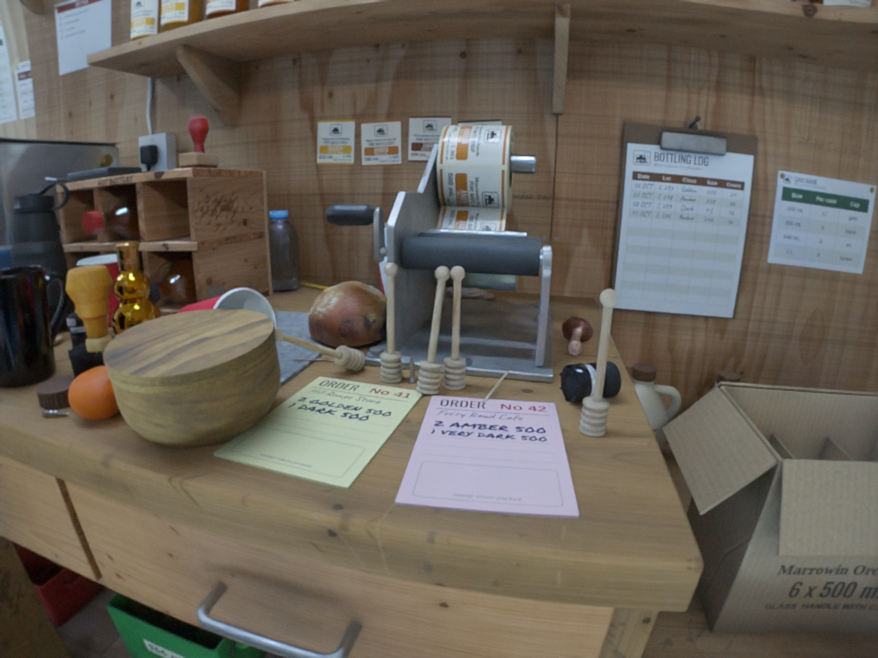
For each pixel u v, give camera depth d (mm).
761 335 760
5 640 575
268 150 844
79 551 349
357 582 271
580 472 292
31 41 877
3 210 618
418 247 454
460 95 750
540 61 708
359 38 713
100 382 316
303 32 667
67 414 326
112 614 729
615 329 813
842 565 383
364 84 774
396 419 355
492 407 378
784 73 626
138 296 486
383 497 264
